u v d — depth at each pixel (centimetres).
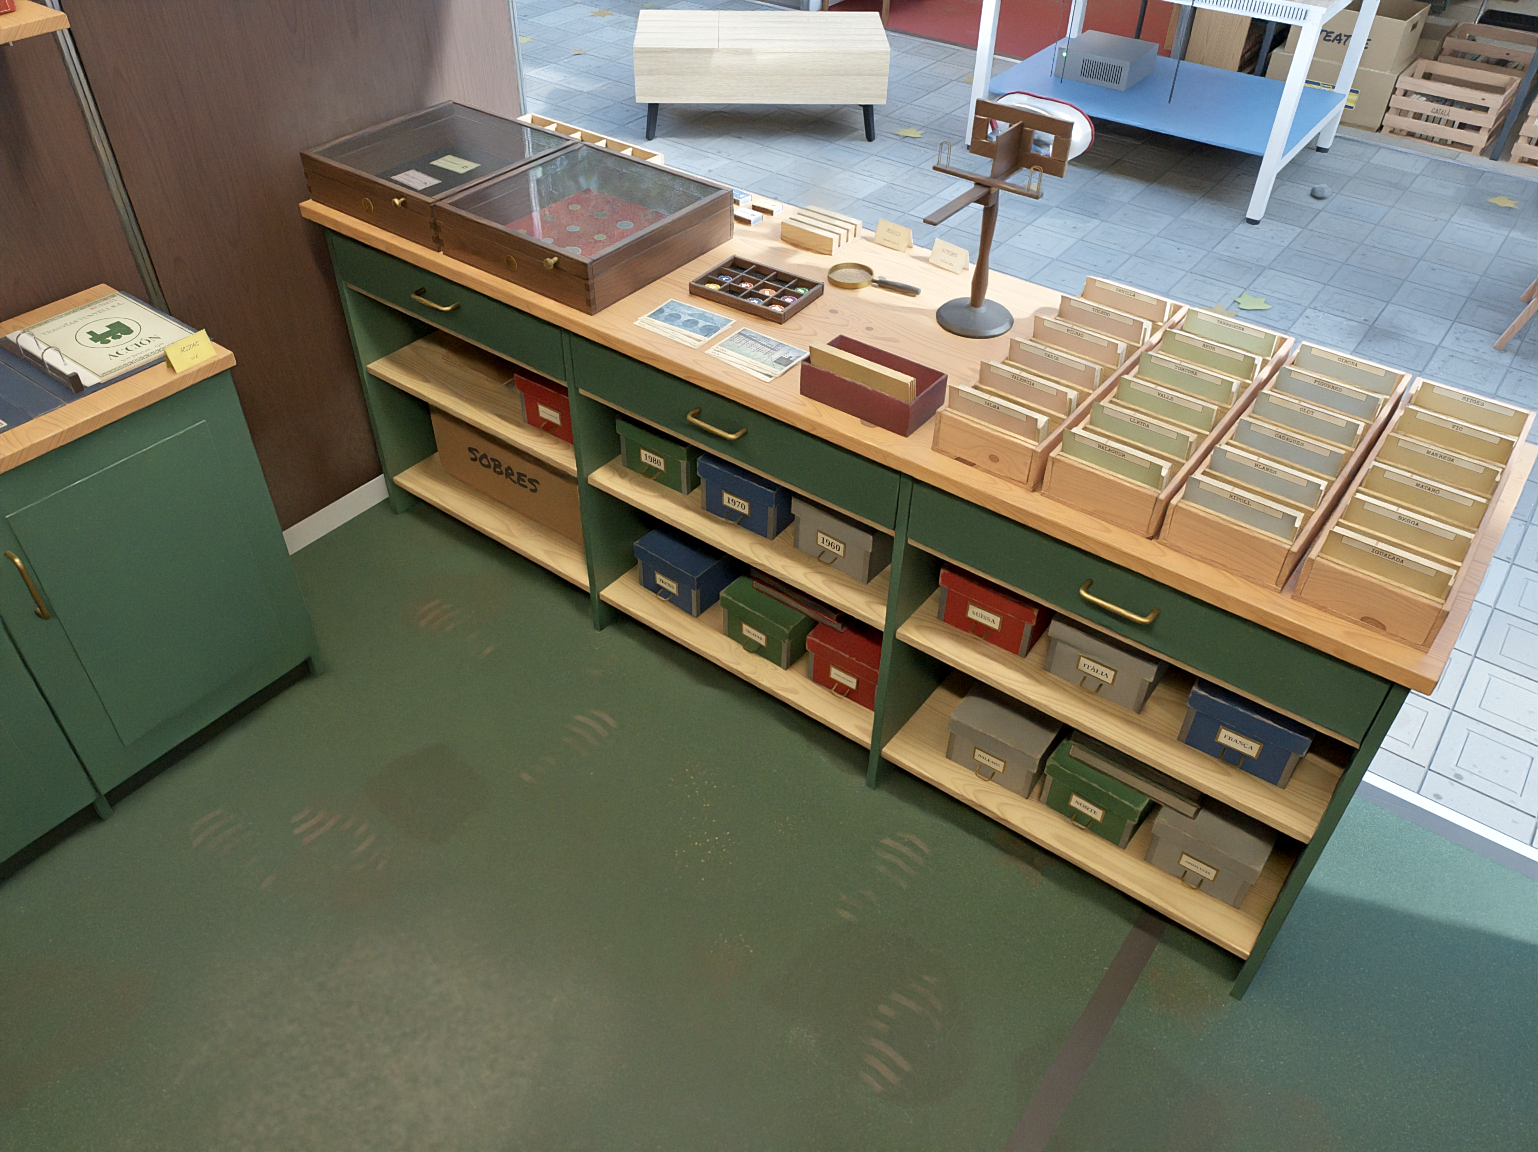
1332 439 163.4
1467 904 207.9
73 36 194.4
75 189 204.5
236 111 222.1
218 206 226.9
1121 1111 179.0
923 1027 188.9
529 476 259.6
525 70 542.4
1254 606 148.1
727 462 214.9
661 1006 191.1
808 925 202.8
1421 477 152.3
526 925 202.1
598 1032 187.5
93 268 212.5
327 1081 180.9
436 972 195.1
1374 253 407.8
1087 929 203.0
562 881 208.9
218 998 191.1
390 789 224.0
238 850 213.0
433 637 255.8
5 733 191.5
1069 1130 176.7
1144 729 182.3
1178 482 156.1
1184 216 429.1
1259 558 148.6
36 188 199.3
